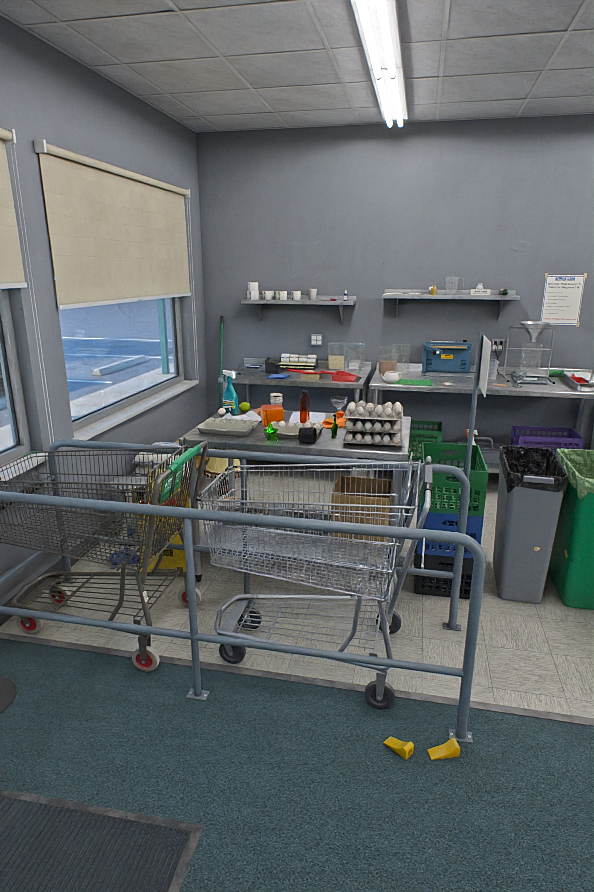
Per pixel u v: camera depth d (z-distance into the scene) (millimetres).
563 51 3125
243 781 2060
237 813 1939
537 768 2116
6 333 2974
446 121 4569
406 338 5136
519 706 2416
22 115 2869
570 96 3941
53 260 3154
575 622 2992
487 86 3719
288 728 2298
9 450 3069
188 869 1758
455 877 1736
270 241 5129
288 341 5367
